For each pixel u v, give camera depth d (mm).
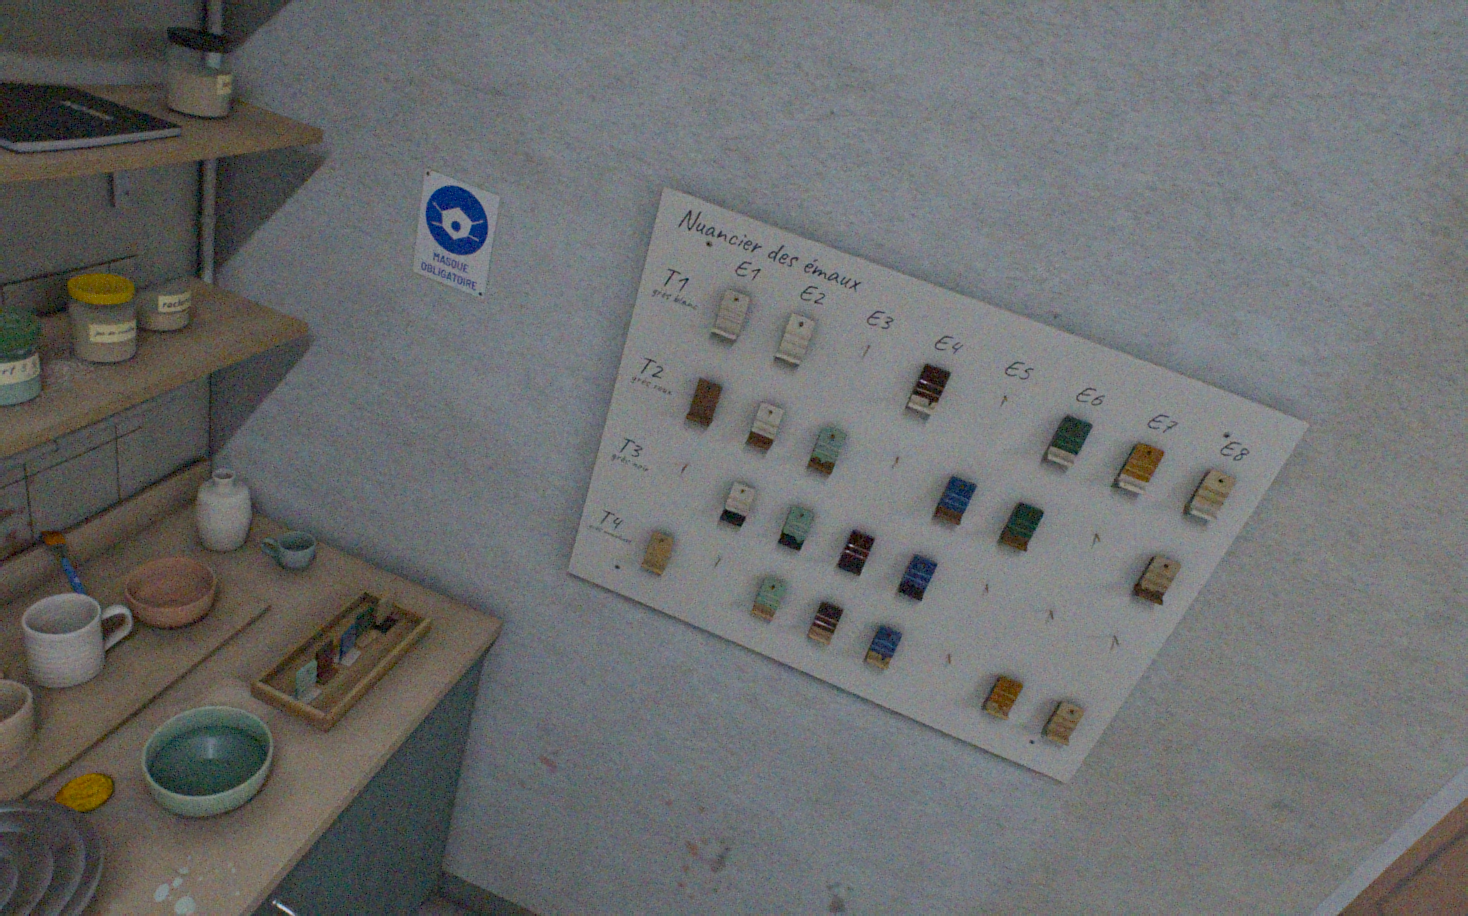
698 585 1403
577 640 1553
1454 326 1007
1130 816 1396
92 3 1086
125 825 1053
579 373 1338
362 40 1217
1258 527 1161
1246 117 981
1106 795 1392
